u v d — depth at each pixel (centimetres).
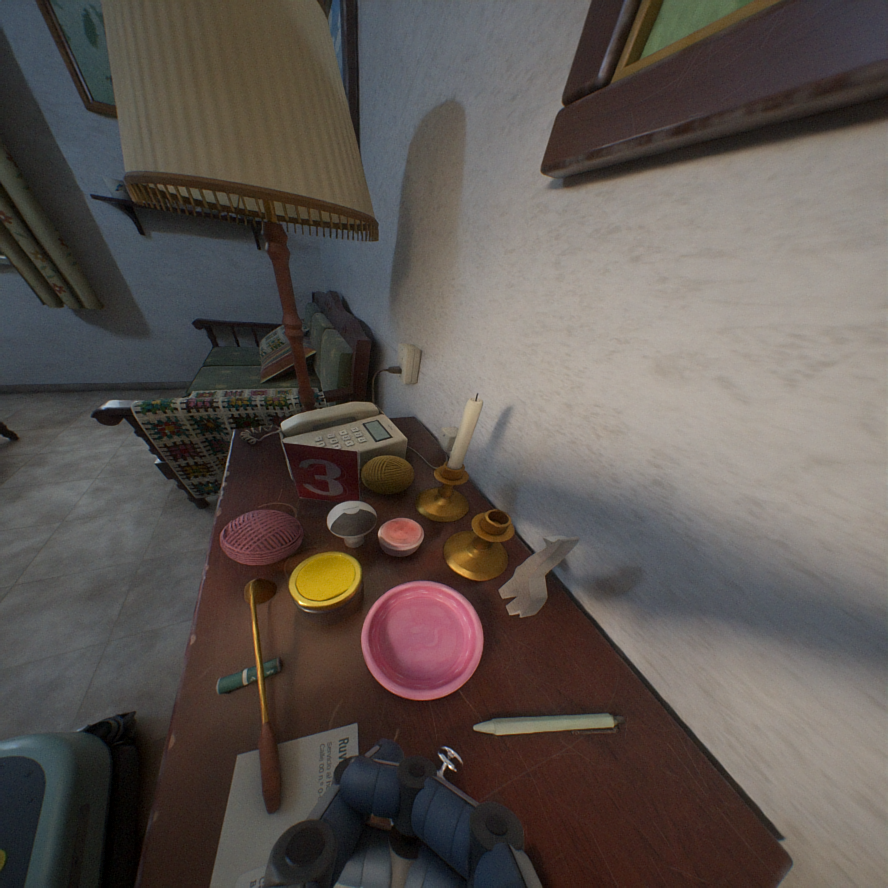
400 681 26.9
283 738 23.8
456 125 42.3
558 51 27.2
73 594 88.8
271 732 23.1
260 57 32.7
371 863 10.2
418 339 70.0
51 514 112.2
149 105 33.6
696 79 17.1
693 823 22.4
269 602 32.9
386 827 11.2
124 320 178.7
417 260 62.3
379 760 12.1
